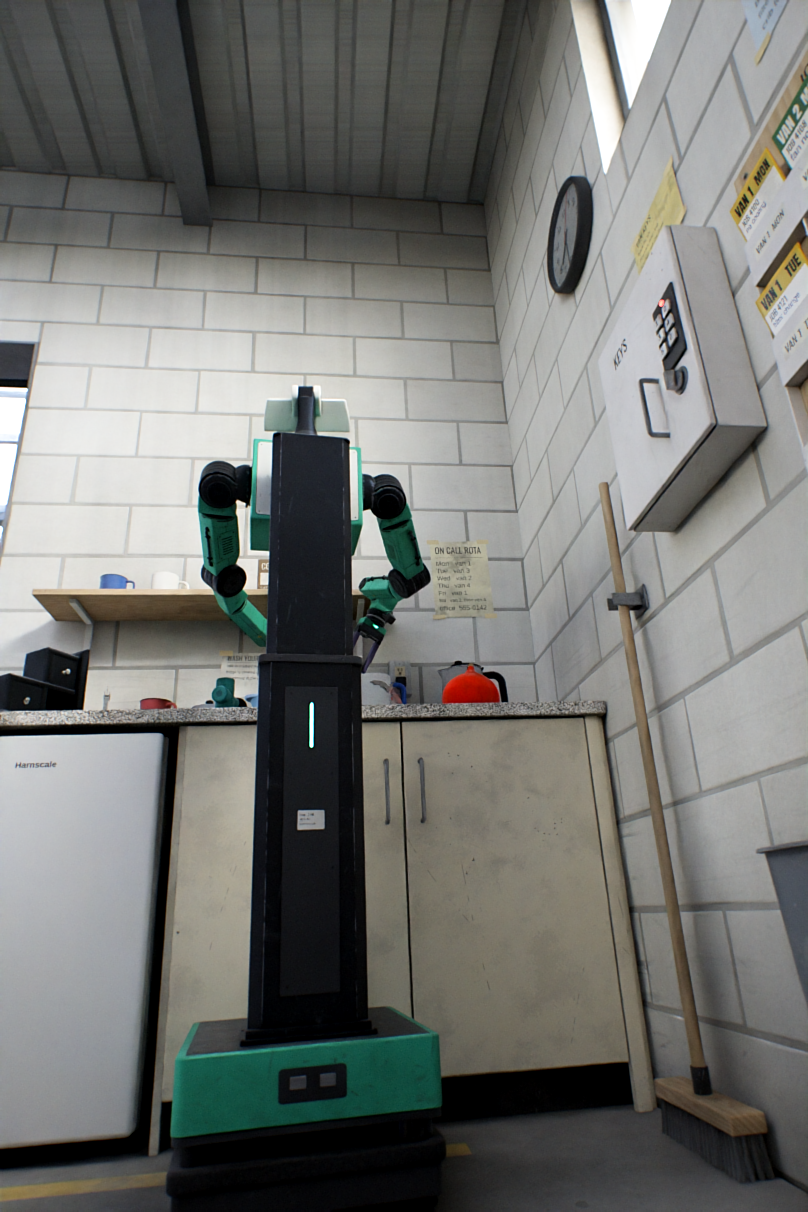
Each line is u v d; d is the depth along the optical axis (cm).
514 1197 115.3
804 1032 111.8
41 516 254.8
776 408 118.5
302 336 297.6
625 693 178.3
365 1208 114.2
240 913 162.9
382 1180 106.4
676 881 152.4
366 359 297.2
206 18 263.5
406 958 163.6
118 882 161.4
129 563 252.3
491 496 280.0
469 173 324.0
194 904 162.5
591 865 176.0
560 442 227.5
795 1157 114.0
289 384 288.0
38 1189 130.8
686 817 148.2
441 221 331.4
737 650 129.8
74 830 164.3
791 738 114.8
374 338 301.9
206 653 243.8
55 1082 146.6
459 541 271.0
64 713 172.5
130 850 164.1
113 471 264.6
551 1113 160.9
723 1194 111.9
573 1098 163.5
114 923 158.3
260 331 296.2
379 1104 109.3
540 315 248.6
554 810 179.9
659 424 137.1
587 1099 163.7
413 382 295.7
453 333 307.8
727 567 133.1
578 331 211.0
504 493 281.2
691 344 125.2
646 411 134.1
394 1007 159.7
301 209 323.6
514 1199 114.5
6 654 235.6
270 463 166.9
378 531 268.5
